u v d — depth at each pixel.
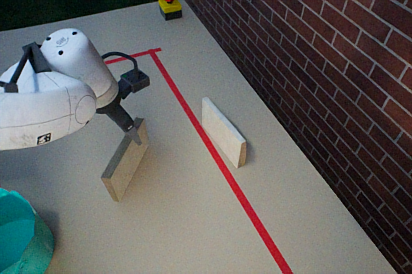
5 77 0.466
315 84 1.423
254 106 0.972
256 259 0.683
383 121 1.141
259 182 0.803
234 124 0.923
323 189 0.798
